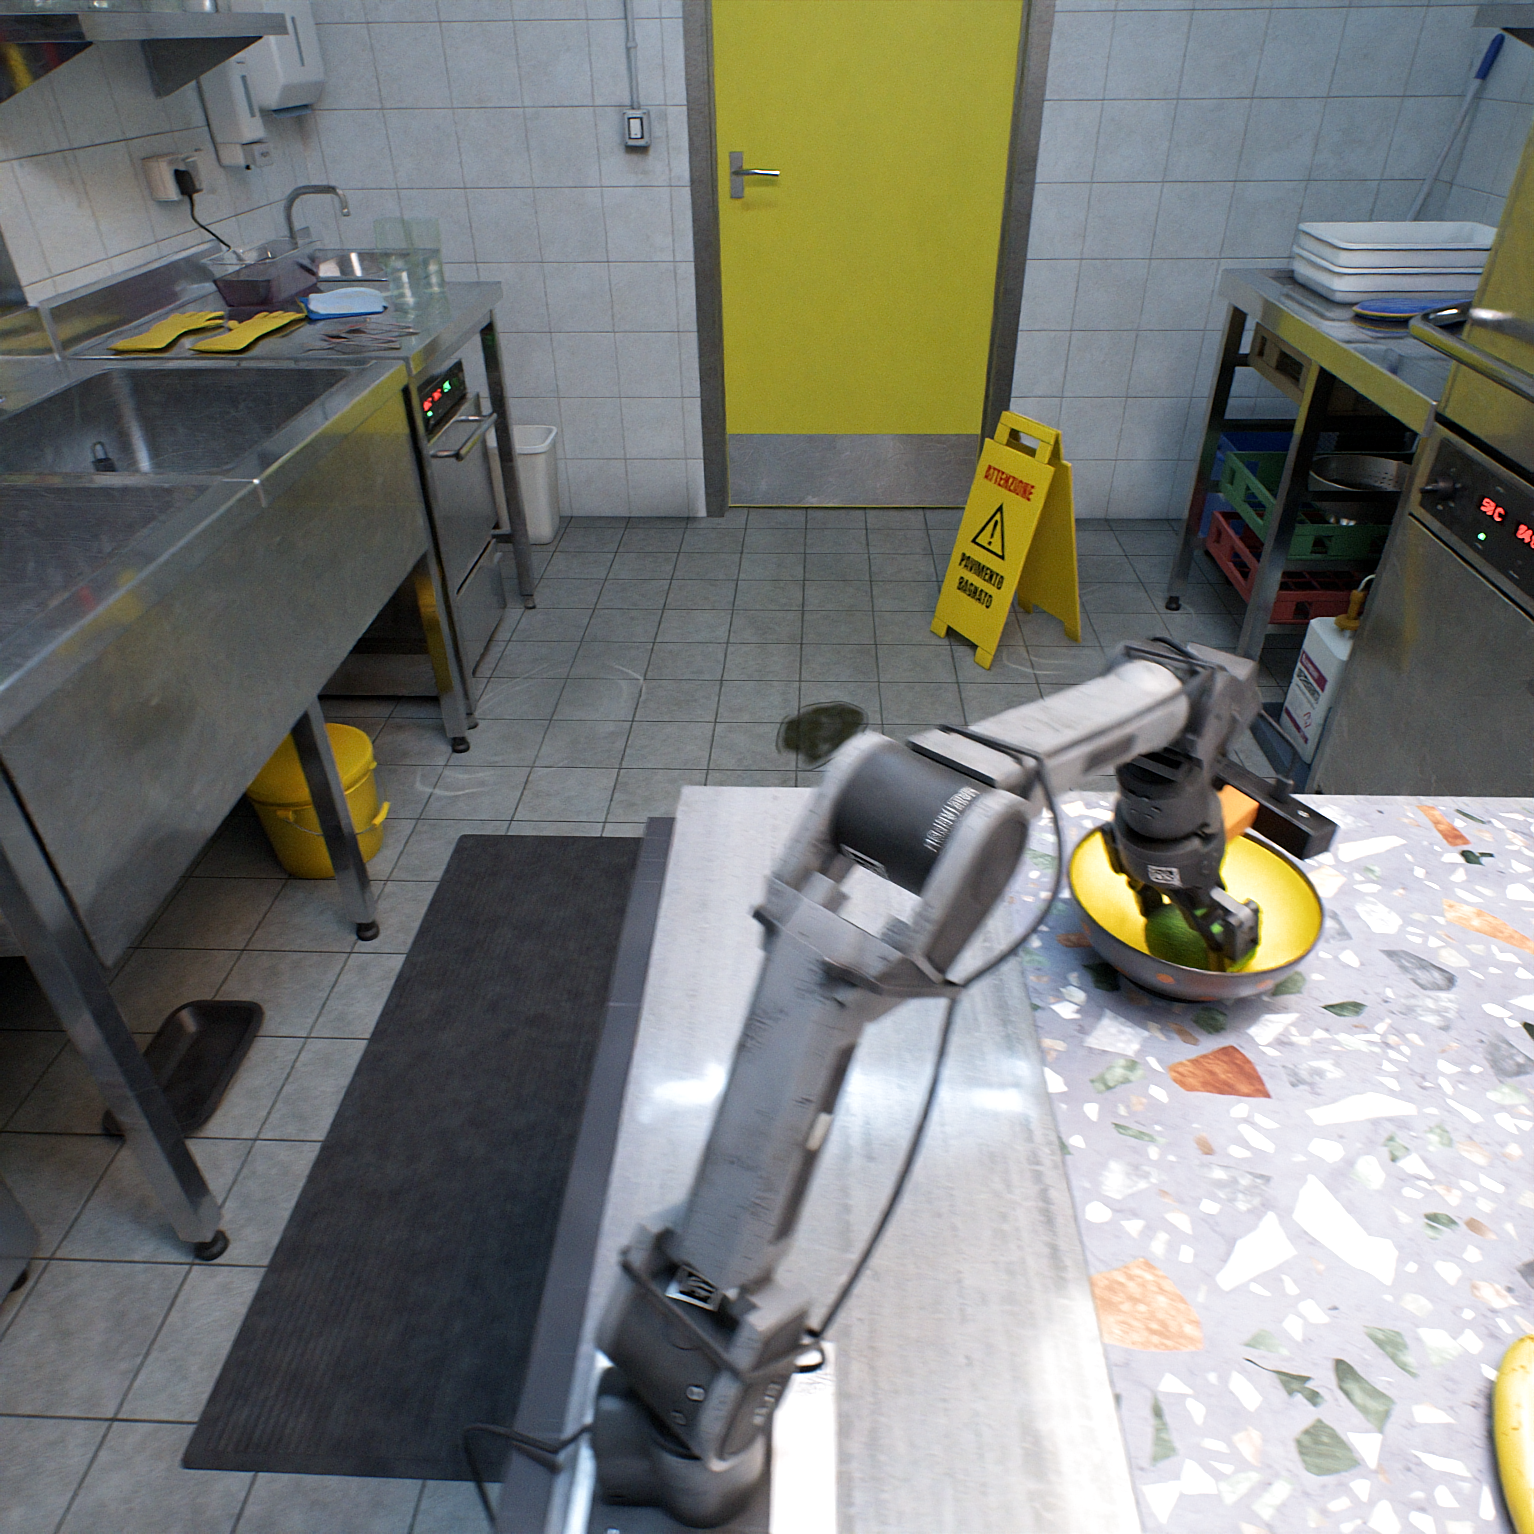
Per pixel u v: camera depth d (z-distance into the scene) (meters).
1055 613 2.940
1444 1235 0.722
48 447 1.887
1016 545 2.674
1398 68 2.892
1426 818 1.094
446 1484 1.257
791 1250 0.722
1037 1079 0.835
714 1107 0.818
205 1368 1.369
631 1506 0.585
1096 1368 0.656
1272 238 3.134
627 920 0.993
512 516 2.966
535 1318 1.414
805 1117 0.473
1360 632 1.973
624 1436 0.553
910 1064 0.849
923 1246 0.723
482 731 2.592
